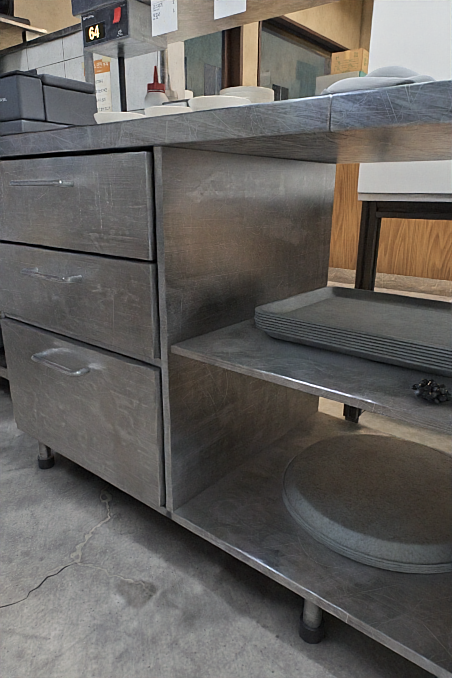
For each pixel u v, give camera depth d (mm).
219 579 957
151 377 859
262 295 1034
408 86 487
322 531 859
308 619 816
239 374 1025
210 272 884
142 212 774
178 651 807
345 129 539
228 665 784
